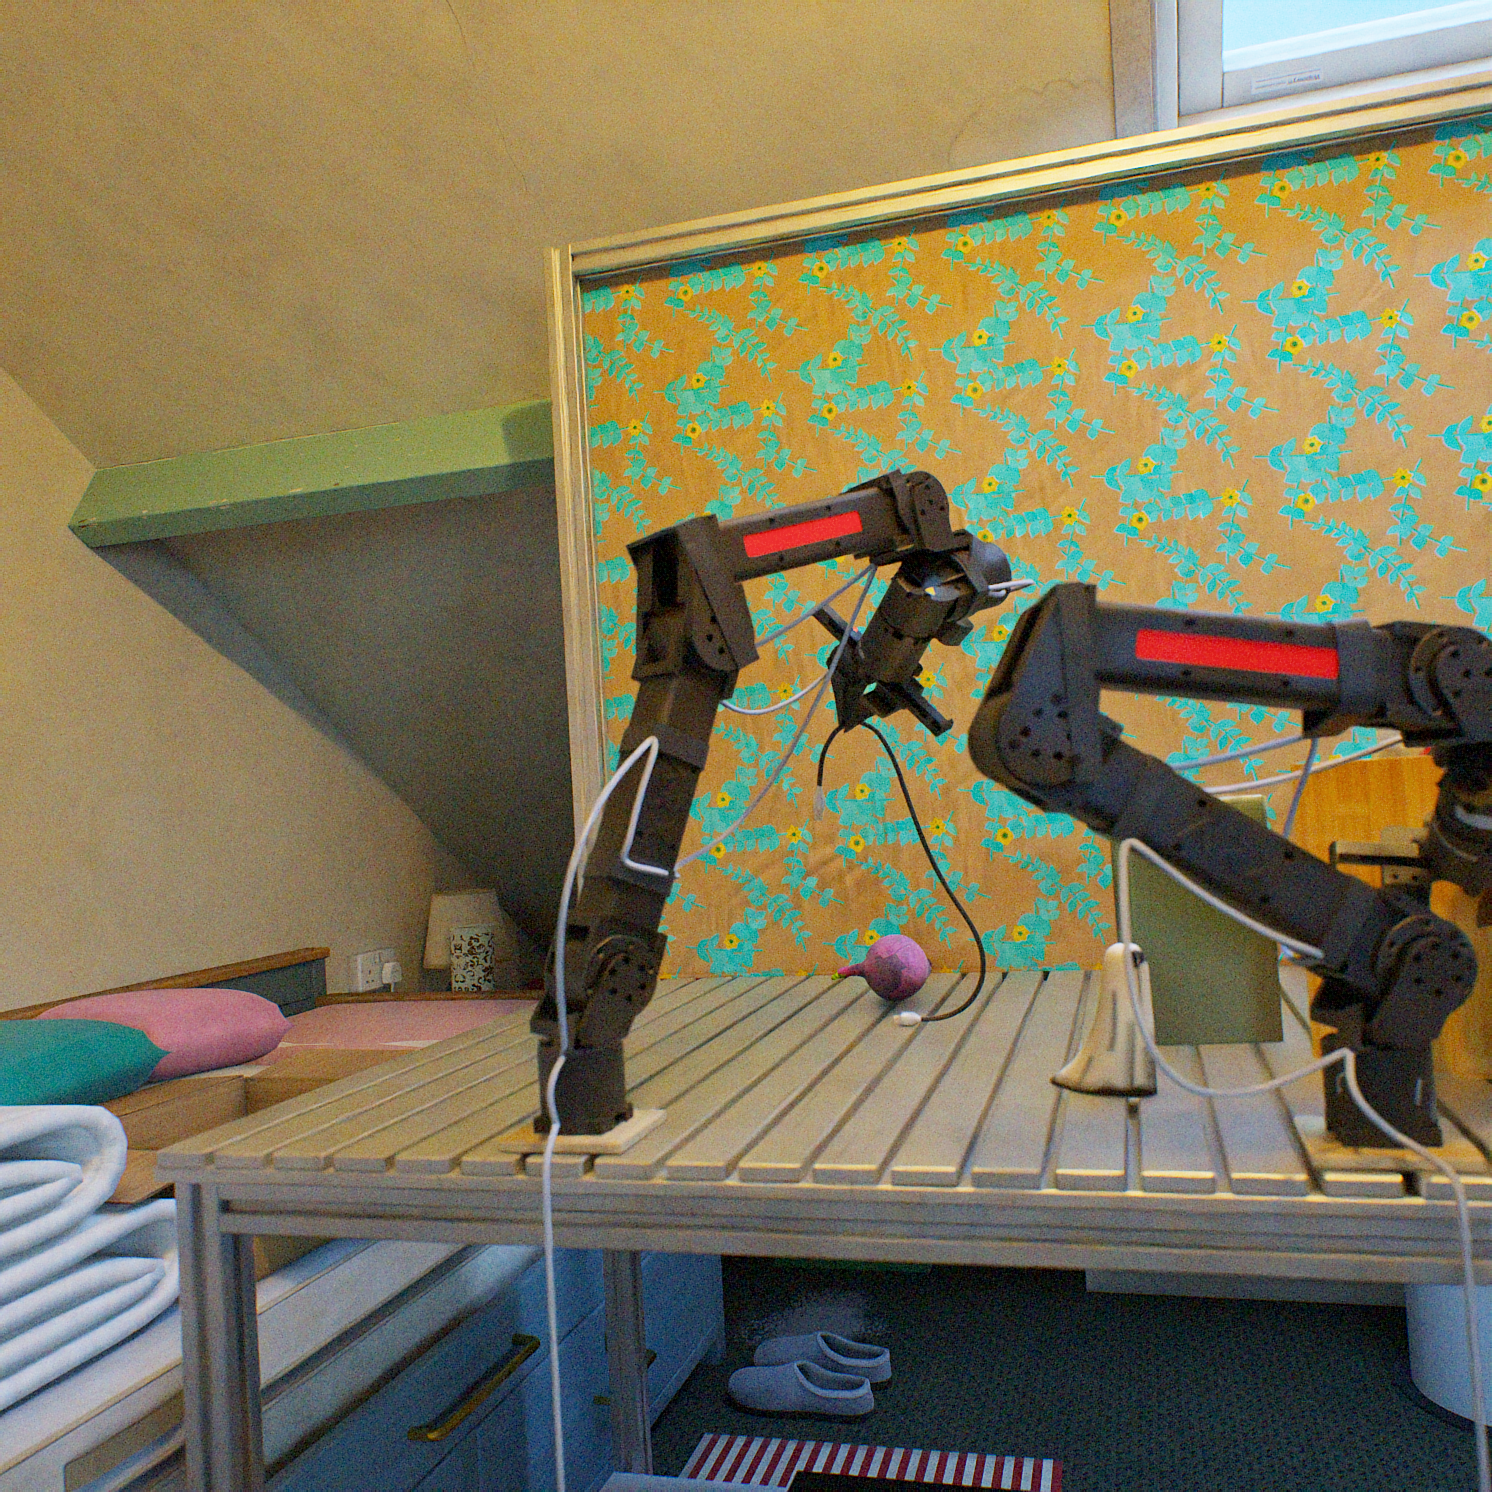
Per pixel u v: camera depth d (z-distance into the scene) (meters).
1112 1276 2.773
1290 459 1.537
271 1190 0.950
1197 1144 0.823
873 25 1.579
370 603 2.636
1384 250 1.513
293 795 2.878
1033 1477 2.049
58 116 1.794
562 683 2.801
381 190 1.839
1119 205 1.598
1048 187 1.590
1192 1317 2.622
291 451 2.247
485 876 3.615
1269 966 1.115
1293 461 1.536
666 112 1.699
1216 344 1.563
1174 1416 2.225
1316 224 1.534
